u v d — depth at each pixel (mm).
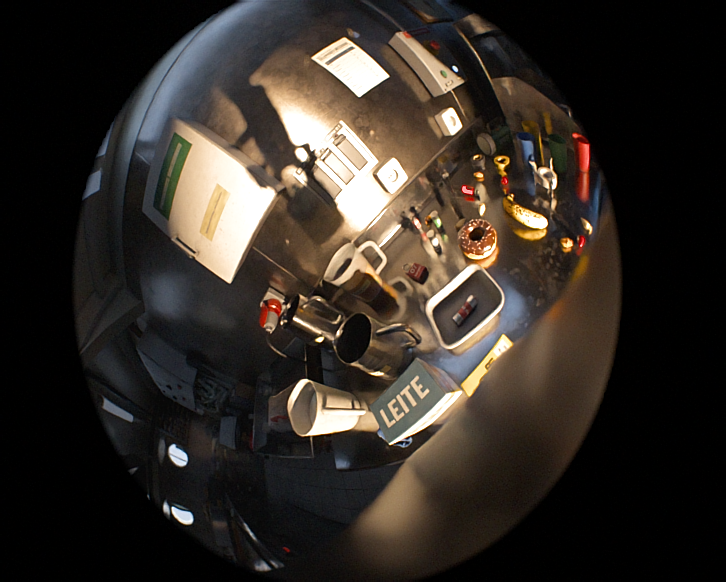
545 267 139
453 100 283
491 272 250
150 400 744
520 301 177
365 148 342
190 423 1319
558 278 107
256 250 511
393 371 294
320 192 391
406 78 250
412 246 474
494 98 212
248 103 233
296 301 534
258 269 552
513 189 233
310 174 337
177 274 448
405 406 141
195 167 206
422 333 328
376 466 223
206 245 323
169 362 582
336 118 331
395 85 271
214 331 671
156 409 737
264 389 854
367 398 345
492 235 241
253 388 1068
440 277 354
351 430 321
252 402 1010
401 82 262
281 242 519
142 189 182
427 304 301
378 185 475
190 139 157
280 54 148
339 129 302
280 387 819
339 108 313
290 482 1124
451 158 416
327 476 964
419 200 503
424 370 148
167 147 127
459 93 256
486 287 240
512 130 226
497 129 239
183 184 212
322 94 276
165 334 597
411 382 152
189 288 503
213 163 222
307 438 480
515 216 206
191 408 1020
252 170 280
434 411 128
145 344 440
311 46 151
